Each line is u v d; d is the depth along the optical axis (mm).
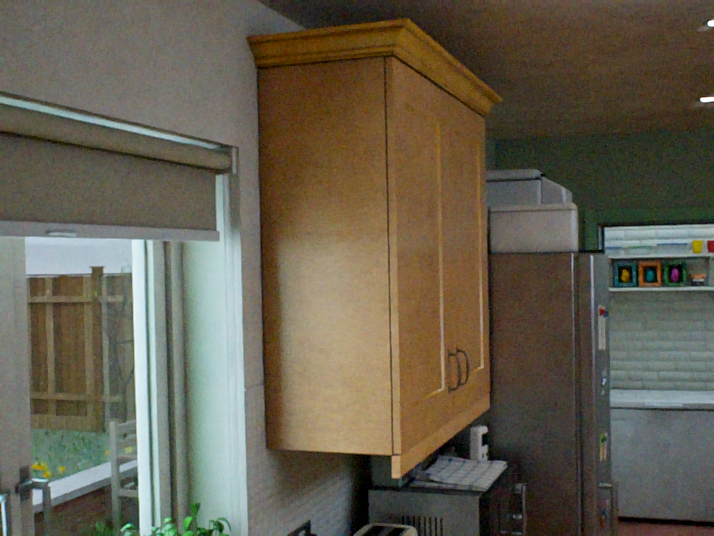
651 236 6791
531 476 2995
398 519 2624
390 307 2077
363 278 2088
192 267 2121
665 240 6758
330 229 2113
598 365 3020
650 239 6797
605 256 3365
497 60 2895
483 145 2972
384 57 2069
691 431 6135
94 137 1581
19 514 1586
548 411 2974
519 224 3017
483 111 2934
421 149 2295
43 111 1533
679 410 6170
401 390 2074
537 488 2989
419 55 2205
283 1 2188
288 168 2146
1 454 1548
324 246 2119
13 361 1582
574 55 2839
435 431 2358
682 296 6723
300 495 2361
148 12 1730
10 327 1577
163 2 1781
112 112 1616
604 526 3175
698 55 2858
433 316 2374
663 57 2883
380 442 2080
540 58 2875
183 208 1934
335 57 2096
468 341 2748
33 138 1486
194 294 2120
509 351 3014
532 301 2986
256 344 2144
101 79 1586
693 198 4553
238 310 2083
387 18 2365
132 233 1738
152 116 1739
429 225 2353
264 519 2159
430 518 2591
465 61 2902
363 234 2086
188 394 2130
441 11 2307
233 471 2093
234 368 2088
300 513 2359
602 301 3204
